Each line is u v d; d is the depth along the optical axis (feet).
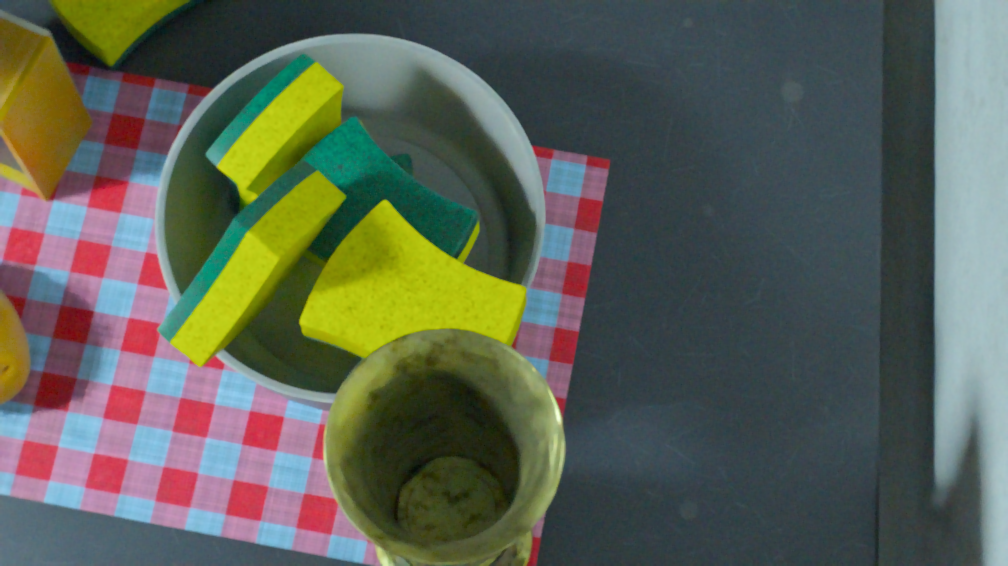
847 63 3.486
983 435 2.996
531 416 2.686
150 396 3.289
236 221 2.842
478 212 3.378
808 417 3.287
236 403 3.285
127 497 3.236
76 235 3.376
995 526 2.882
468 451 3.035
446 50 3.491
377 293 2.952
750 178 3.418
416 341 2.682
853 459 3.265
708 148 3.435
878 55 3.491
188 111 3.448
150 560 3.209
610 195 3.407
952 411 3.227
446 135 3.397
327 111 3.147
